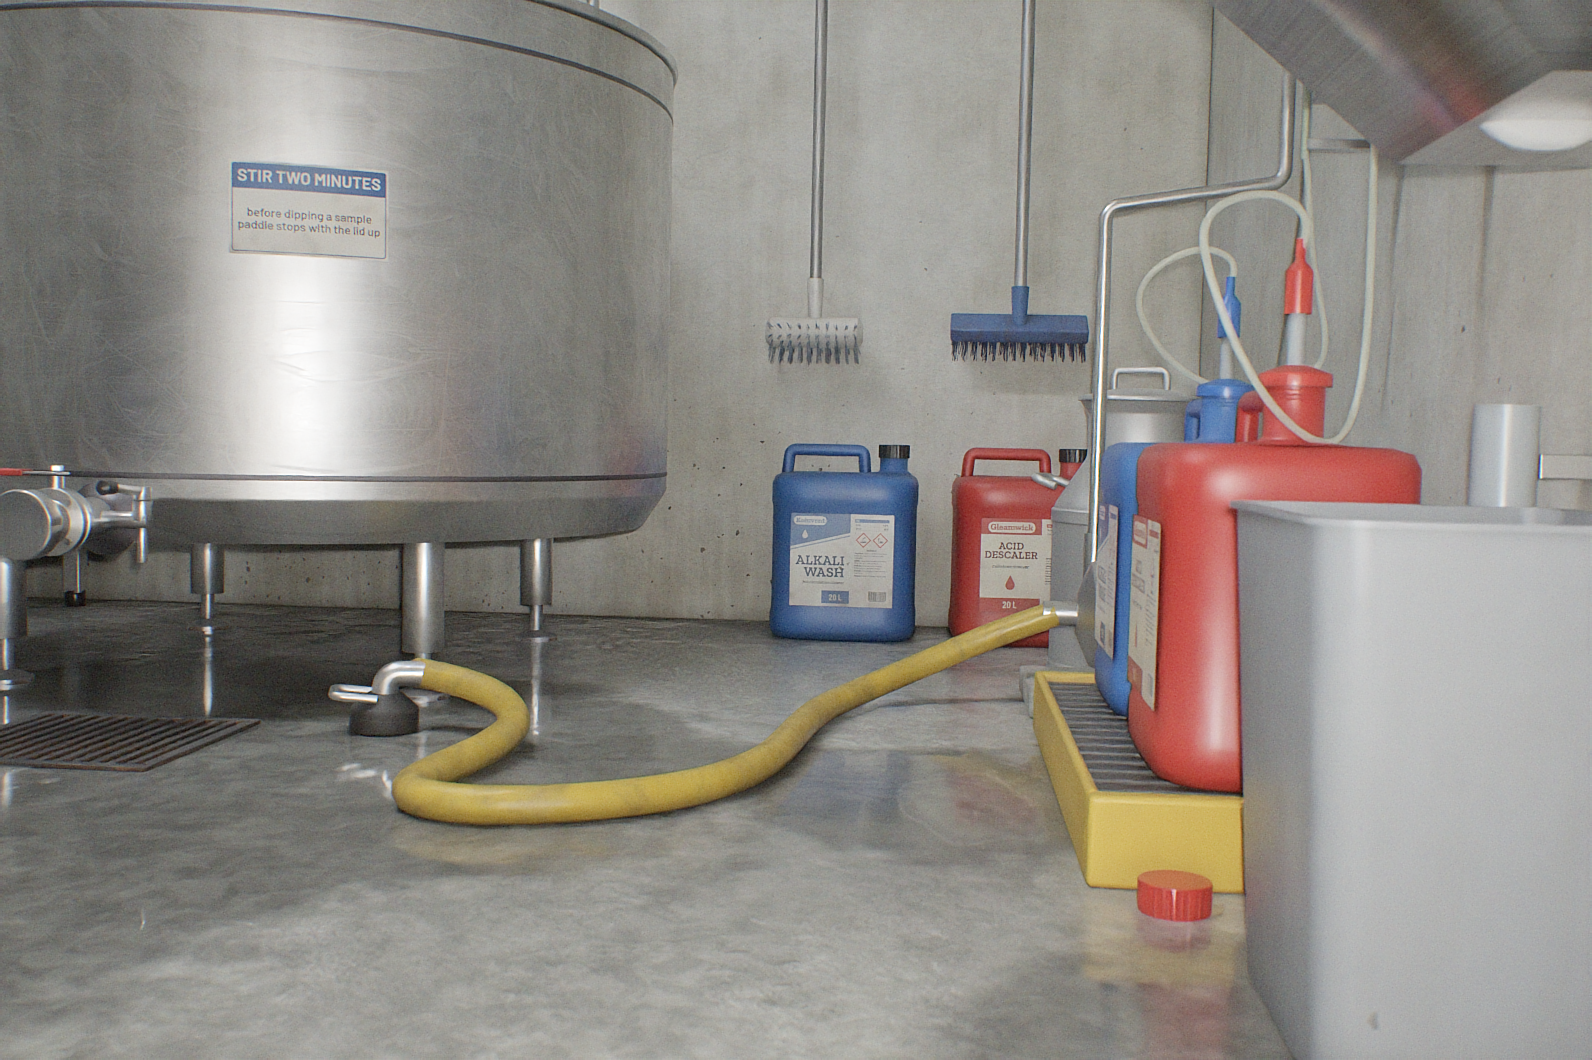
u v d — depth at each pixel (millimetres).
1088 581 2280
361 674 2461
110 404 1975
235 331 1978
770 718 2161
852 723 2137
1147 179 3155
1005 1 3157
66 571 3254
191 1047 981
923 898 1333
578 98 2222
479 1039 1004
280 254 1984
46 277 1977
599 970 1138
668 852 1461
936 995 1102
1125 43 3142
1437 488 1659
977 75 3170
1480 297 1544
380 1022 1029
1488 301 1521
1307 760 941
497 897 1309
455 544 3322
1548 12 863
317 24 1980
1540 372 1386
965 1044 1014
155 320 1967
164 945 1170
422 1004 1063
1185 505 1418
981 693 2413
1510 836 901
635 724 2094
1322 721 918
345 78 1997
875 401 3229
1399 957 914
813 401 3239
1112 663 1818
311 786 1694
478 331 2114
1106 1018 1066
